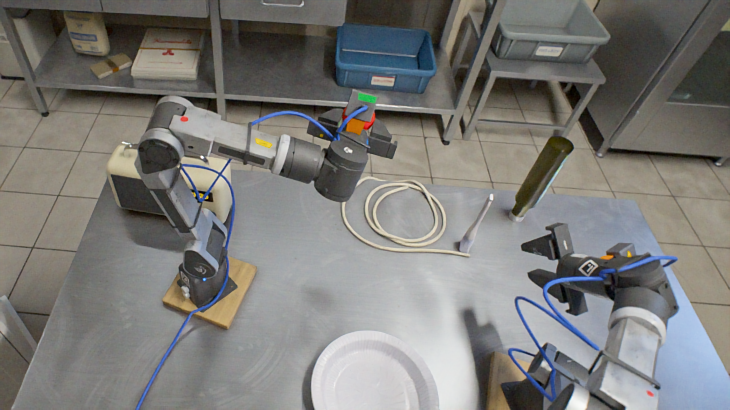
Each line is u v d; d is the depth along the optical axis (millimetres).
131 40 2797
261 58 2697
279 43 2801
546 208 1162
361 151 697
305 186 1194
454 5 2615
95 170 2439
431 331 949
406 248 1078
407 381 882
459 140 2636
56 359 898
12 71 2877
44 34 2818
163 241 1079
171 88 2505
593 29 2329
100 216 1121
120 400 852
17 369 1476
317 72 2620
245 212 1137
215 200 1024
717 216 2316
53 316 955
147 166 687
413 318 967
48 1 2149
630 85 2287
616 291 656
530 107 2839
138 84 2523
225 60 2678
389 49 2725
